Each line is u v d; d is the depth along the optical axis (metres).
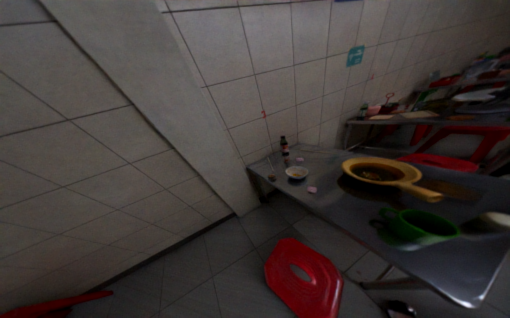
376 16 0.801
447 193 0.410
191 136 0.627
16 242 0.583
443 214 0.363
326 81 0.896
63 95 0.426
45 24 0.350
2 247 0.569
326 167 0.689
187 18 0.459
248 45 0.582
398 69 1.209
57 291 0.817
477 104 0.792
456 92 2.297
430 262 0.289
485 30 1.607
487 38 1.766
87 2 0.332
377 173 0.545
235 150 0.859
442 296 0.256
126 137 0.560
